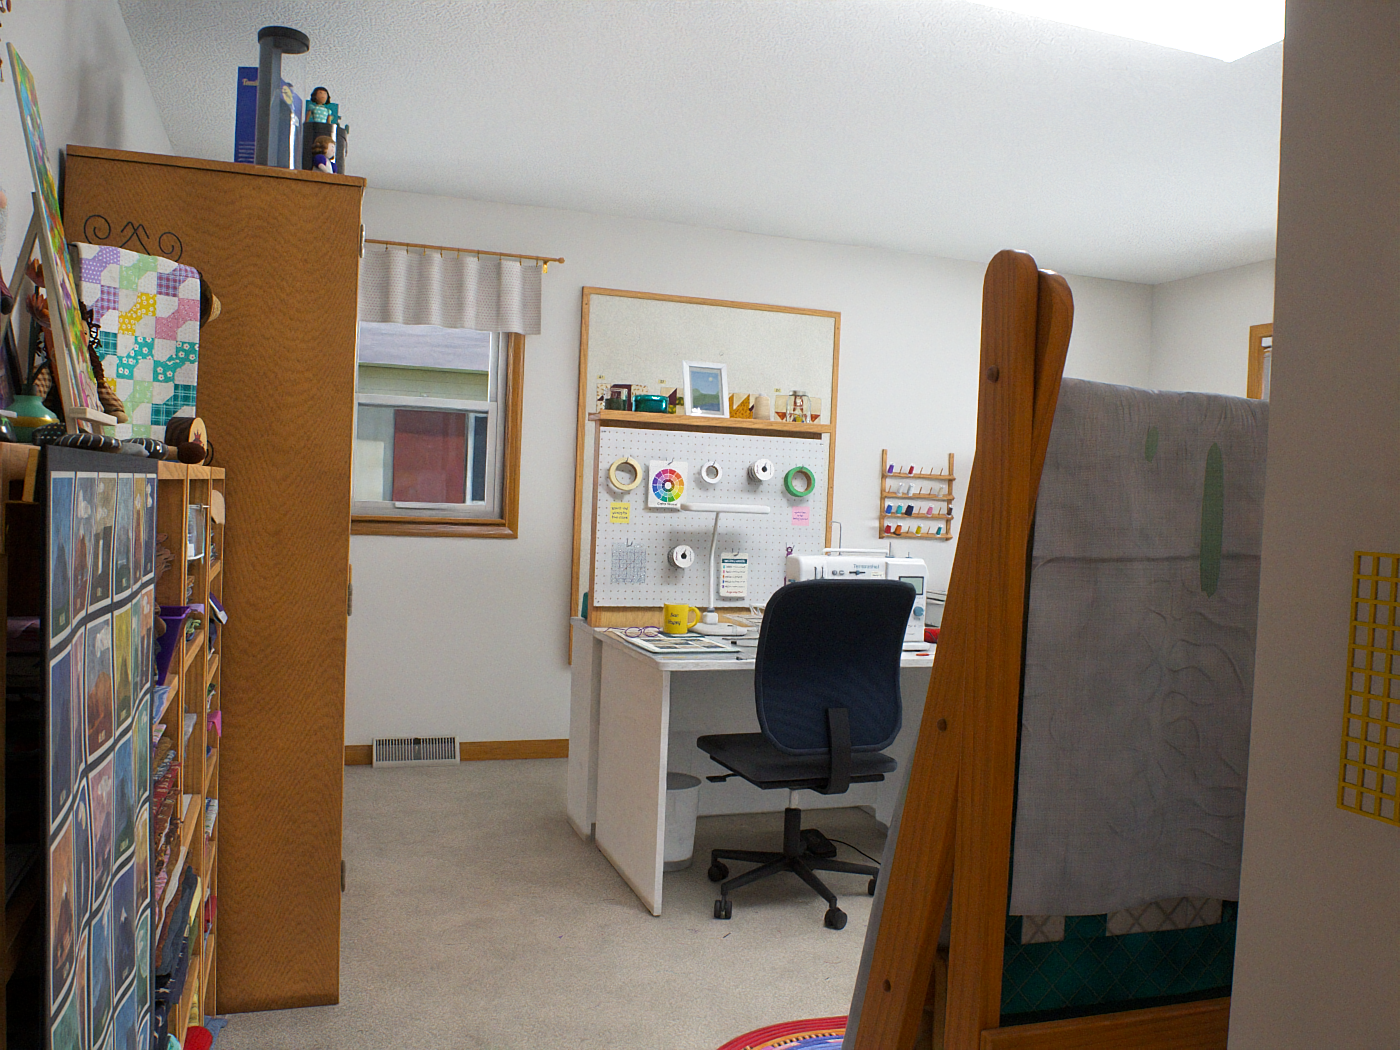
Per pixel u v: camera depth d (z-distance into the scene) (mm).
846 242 5414
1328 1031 553
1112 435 923
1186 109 3394
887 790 4120
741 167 4240
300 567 2515
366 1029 2470
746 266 5296
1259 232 4828
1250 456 966
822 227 5133
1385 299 537
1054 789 928
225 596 2465
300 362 2496
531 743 5049
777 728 3132
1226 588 972
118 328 2150
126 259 2154
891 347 5565
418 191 4766
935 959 1085
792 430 4002
